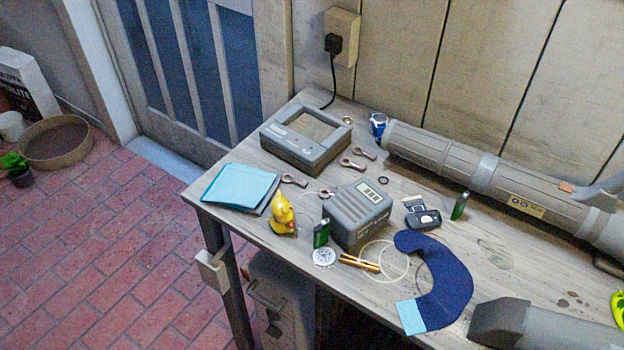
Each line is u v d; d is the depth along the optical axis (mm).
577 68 767
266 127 966
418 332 708
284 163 963
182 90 1765
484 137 964
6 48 2077
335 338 1517
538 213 795
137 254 1731
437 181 934
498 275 783
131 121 2109
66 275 1662
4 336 1498
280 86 1206
